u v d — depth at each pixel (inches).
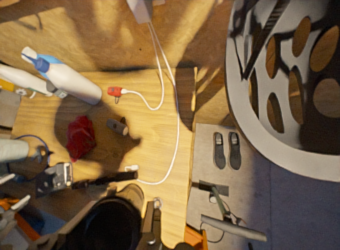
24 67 25.53
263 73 8.72
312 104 7.25
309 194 35.92
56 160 20.78
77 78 16.34
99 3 11.12
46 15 13.12
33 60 12.89
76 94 17.13
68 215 18.18
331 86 16.69
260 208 38.53
